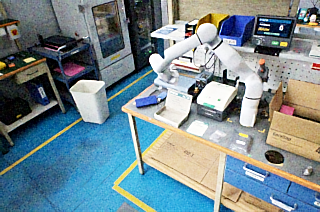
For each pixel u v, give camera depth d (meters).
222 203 1.750
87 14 2.865
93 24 2.982
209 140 1.371
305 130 1.110
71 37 2.989
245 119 1.423
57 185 2.215
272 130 1.243
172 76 1.396
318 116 1.359
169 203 1.965
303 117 1.369
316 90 1.304
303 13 3.545
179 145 2.268
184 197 2.001
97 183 2.196
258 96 1.310
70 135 2.815
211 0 1.692
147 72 4.064
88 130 2.866
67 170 2.360
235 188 1.827
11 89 3.100
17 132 2.950
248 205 1.719
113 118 3.029
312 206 1.179
